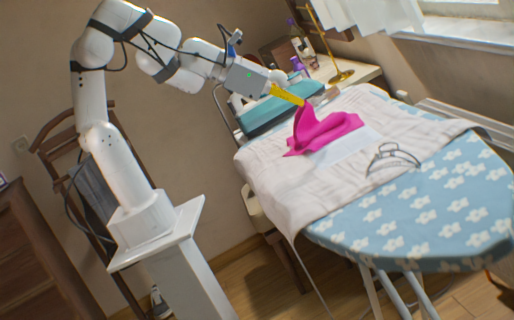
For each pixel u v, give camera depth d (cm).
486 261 99.9
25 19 336.1
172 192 365.9
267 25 358.3
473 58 187.5
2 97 341.2
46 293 316.3
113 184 166.8
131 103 353.5
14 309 315.0
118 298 371.5
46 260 317.1
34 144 327.6
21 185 343.3
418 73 234.8
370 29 202.0
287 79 218.6
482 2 181.8
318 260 332.9
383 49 256.4
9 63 338.7
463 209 112.9
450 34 188.2
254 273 353.3
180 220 172.1
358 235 123.0
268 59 339.3
